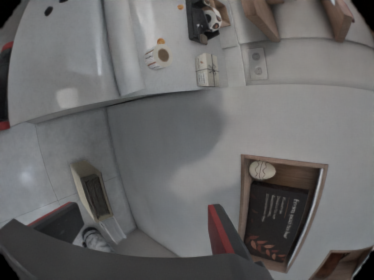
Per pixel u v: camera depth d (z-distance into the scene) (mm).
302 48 514
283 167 701
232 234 62
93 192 871
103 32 340
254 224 677
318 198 410
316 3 343
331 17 286
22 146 748
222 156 644
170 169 880
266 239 641
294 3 424
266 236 640
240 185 620
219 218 79
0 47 364
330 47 415
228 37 700
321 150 386
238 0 594
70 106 316
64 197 1013
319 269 421
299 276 471
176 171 852
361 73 337
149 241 1361
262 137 517
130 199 1395
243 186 609
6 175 620
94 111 1183
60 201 984
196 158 737
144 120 923
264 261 648
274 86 445
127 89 384
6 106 543
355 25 231
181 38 547
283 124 458
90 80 344
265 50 635
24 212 714
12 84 188
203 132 676
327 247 378
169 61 463
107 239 1288
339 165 347
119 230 1070
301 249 468
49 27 222
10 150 662
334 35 357
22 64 198
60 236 68
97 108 1199
